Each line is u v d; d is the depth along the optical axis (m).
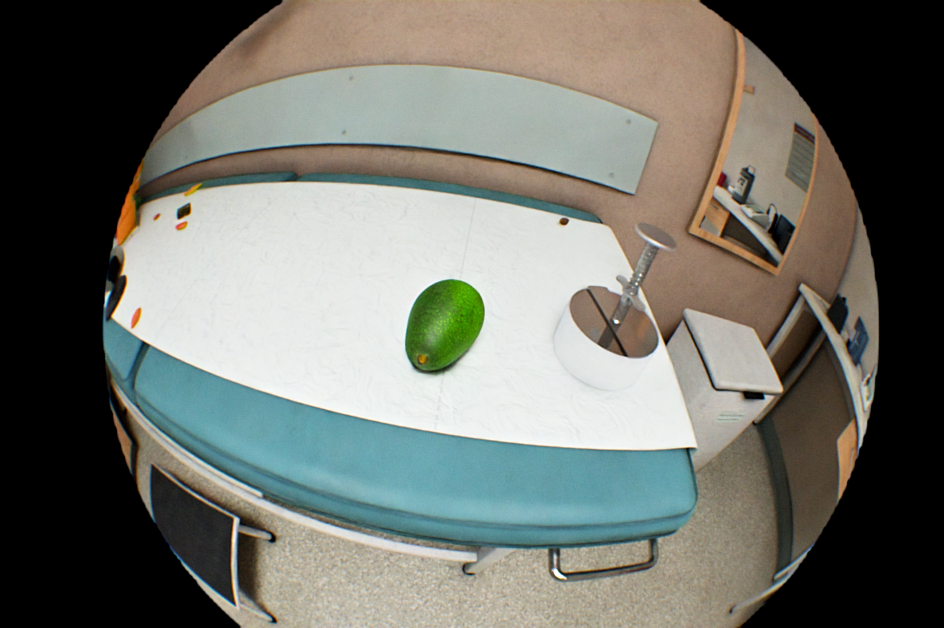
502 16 0.450
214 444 0.217
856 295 0.621
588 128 0.619
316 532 0.718
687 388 0.786
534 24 0.461
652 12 0.370
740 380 0.680
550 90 0.567
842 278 0.739
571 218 0.662
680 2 0.292
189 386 0.240
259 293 0.355
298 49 0.449
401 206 0.568
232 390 0.258
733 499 0.975
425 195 0.617
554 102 0.585
